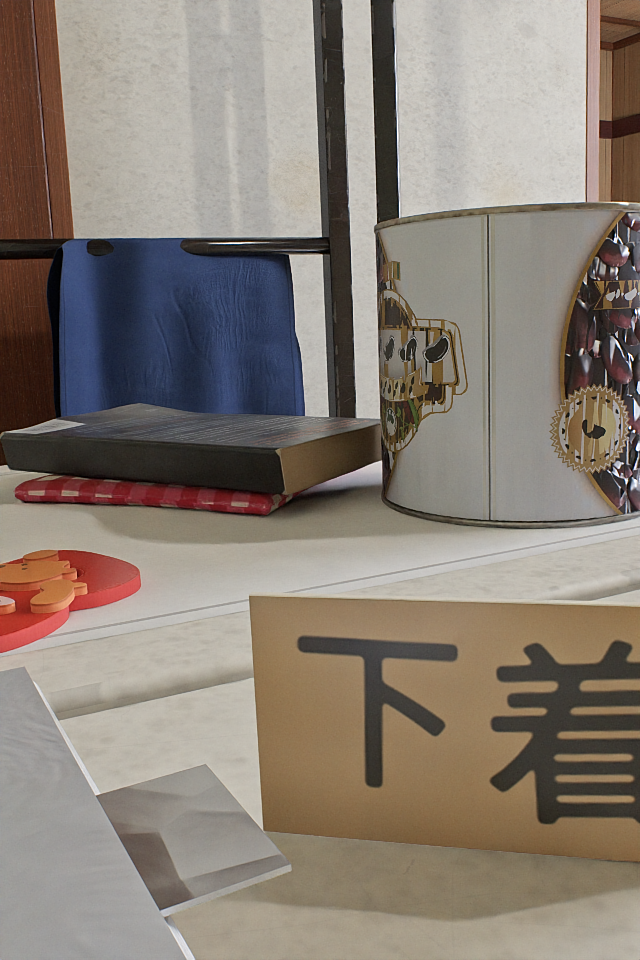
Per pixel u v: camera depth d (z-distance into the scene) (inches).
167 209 46.14
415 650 5.56
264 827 6.05
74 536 14.65
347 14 48.68
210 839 3.69
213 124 46.46
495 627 5.42
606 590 11.30
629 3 188.71
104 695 8.62
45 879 3.45
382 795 5.81
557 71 55.25
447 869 5.59
